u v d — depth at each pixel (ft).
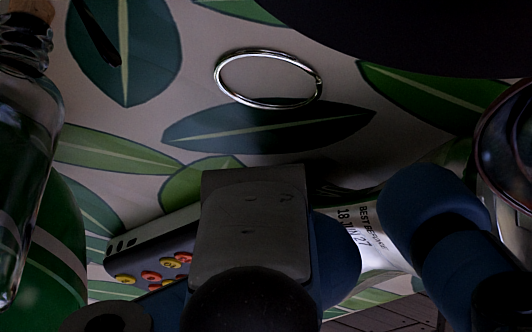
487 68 0.199
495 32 0.188
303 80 1.173
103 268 1.865
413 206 0.860
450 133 1.227
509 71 0.199
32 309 1.492
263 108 1.230
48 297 1.473
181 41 1.140
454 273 0.785
